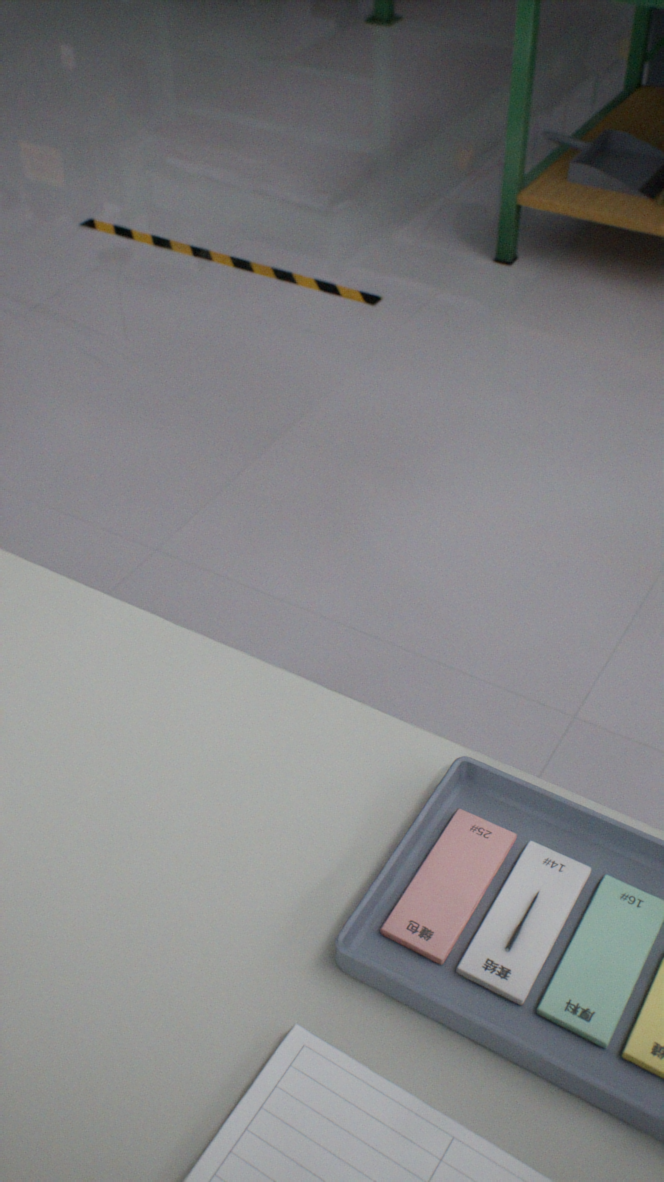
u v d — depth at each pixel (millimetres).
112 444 2361
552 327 2681
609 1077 456
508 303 2767
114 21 4435
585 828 539
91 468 2301
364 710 604
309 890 524
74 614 661
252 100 3790
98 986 491
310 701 609
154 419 2426
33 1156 440
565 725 1787
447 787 550
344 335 2668
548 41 4182
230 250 2995
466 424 2395
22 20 4462
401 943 497
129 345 2650
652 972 488
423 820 533
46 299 2817
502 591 2016
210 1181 424
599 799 1682
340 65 4027
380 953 497
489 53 4096
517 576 2044
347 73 3966
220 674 624
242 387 2512
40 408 2463
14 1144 443
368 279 2867
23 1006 485
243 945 504
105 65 4065
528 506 2190
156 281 2877
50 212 3182
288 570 2065
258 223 3111
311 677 1871
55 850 542
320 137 3548
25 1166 437
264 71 3994
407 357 2593
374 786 567
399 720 598
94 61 4098
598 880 522
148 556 2100
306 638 1937
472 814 544
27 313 2768
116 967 497
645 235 3022
